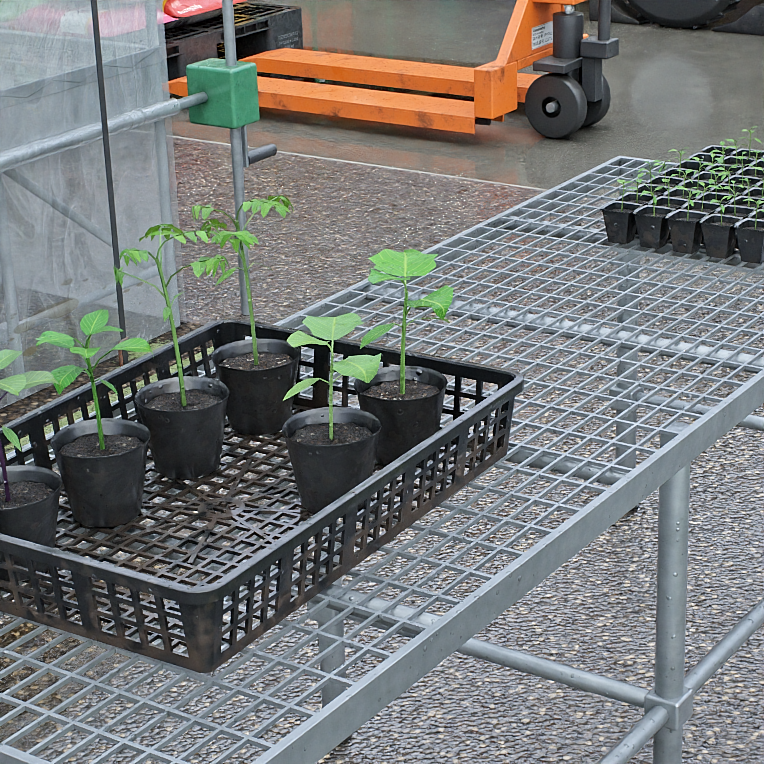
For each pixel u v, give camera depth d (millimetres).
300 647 1496
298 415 1735
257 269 4193
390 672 1461
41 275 4204
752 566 2786
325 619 2307
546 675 2150
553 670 2145
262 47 6233
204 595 1415
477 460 1822
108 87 5597
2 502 1603
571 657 2555
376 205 4640
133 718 2446
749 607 2670
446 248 2459
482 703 2452
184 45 5848
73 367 1647
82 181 4940
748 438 3228
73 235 4485
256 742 1365
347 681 1440
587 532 1709
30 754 1362
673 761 2088
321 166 5003
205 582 1592
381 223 4494
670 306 3873
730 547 2847
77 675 1462
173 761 1344
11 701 1430
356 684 1435
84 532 1742
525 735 2378
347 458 1675
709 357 2058
